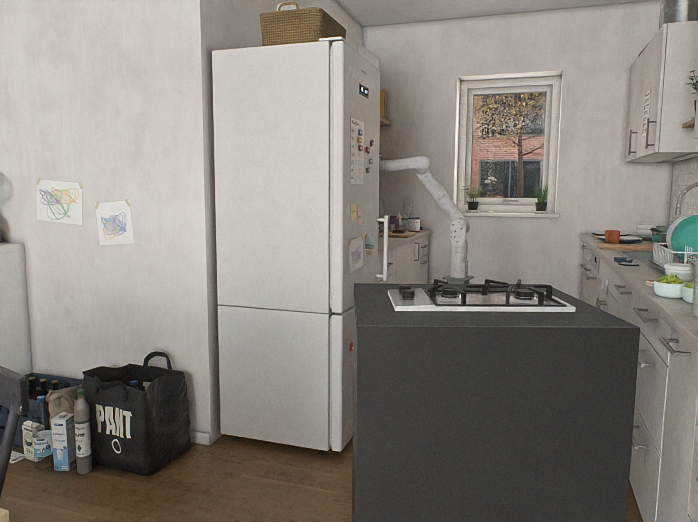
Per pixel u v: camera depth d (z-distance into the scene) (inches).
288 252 97.69
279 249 98.19
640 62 145.02
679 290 66.29
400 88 182.02
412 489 54.03
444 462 53.70
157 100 100.47
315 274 96.51
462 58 174.73
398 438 53.39
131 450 93.32
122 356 109.68
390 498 54.14
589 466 53.79
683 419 55.51
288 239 97.41
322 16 96.73
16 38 109.20
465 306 58.86
